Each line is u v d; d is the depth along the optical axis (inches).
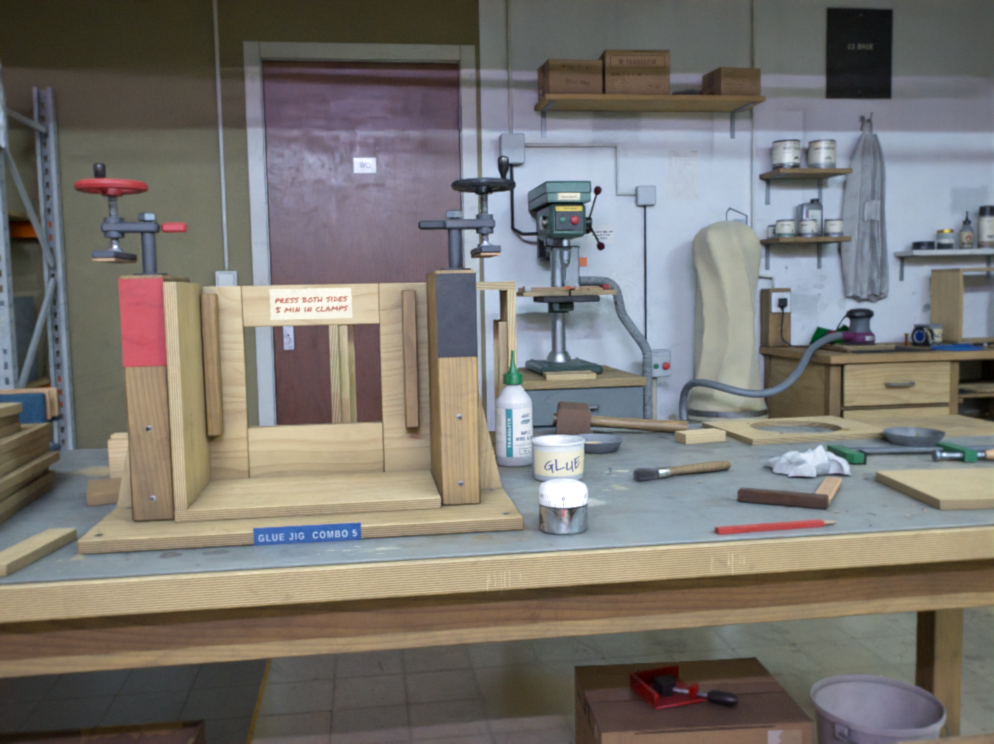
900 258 158.59
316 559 41.23
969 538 44.75
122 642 42.25
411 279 147.53
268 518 46.04
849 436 69.68
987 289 161.57
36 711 96.46
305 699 98.05
